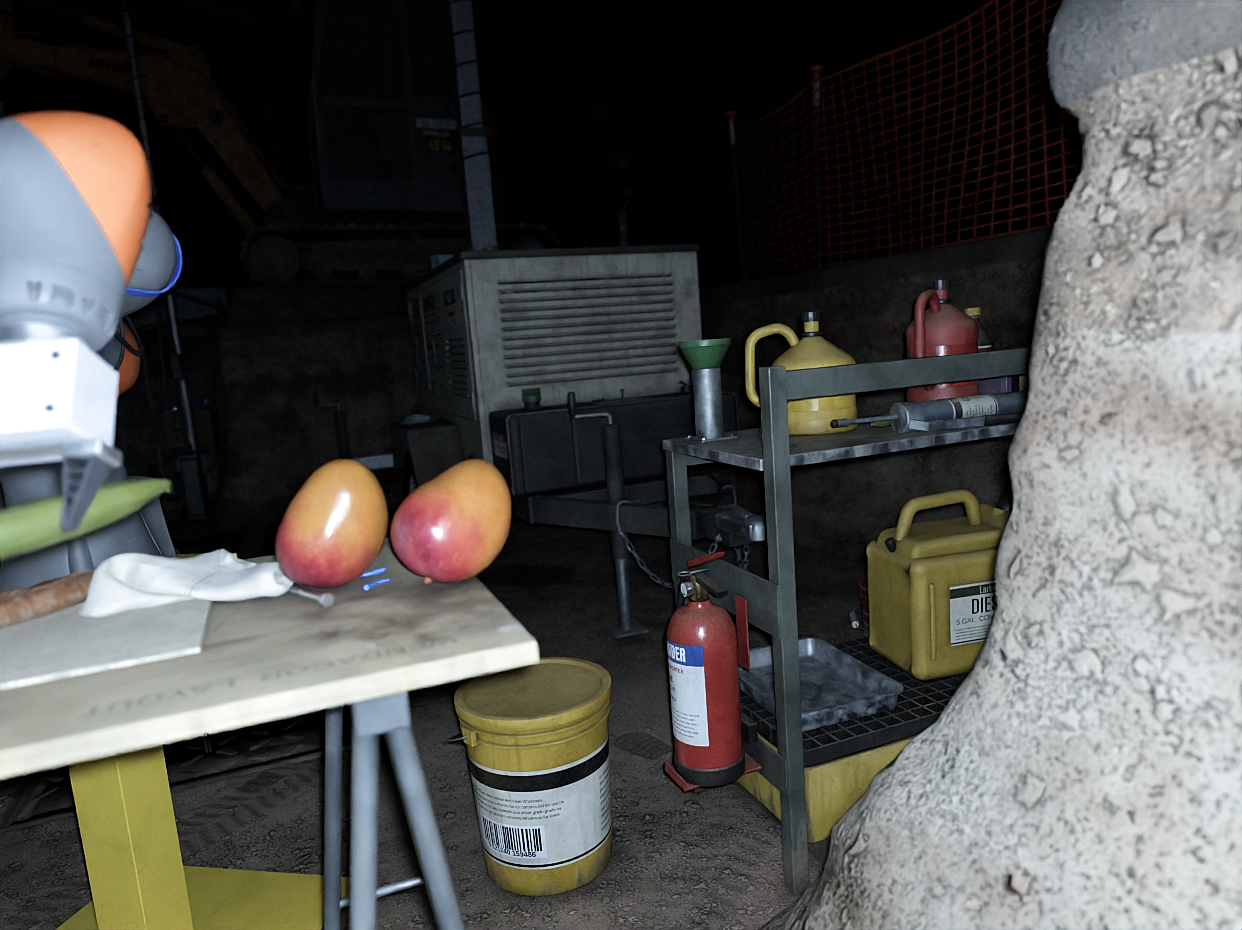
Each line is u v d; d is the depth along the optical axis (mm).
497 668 711
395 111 6620
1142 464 726
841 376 1505
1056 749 794
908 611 1834
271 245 6452
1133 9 726
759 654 1982
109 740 607
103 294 679
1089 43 767
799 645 2016
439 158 6806
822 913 982
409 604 855
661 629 3098
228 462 5876
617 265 3527
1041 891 763
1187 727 694
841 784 1612
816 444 1629
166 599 899
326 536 884
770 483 1484
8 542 603
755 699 1798
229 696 650
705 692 1551
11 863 1900
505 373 3401
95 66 7249
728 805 1917
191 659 740
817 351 1753
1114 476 750
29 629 852
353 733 719
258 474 5844
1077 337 791
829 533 3996
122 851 1439
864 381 1525
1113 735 749
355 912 733
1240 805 651
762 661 1985
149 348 8136
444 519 872
